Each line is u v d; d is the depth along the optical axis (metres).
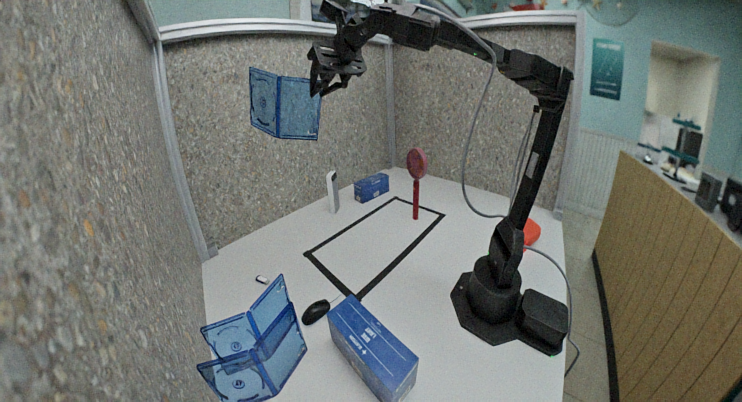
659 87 1.879
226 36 0.590
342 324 0.369
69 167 0.077
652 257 0.519
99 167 0.127
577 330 0.948
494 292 0.375
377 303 0.502
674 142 1.652
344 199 1.049
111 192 0.148
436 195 1.002
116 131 0.177
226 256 0.696
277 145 0.850
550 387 0.255
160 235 0.300
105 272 0.109
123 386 0.085
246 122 0.730
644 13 0.854
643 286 0.551
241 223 0.793
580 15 0.445
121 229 0.159
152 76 0.413
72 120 0.082
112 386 0.073
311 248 0.719
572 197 2.169
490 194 0.962
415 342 0.402
